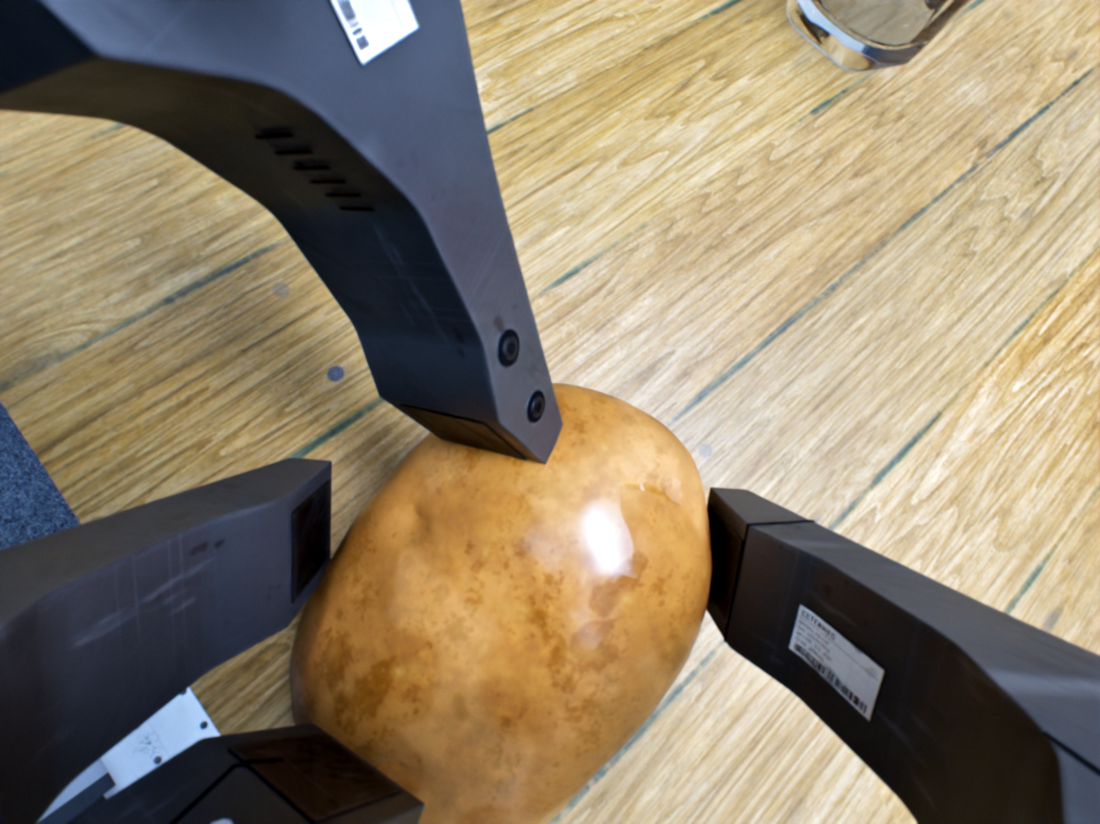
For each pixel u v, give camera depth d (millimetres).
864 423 174
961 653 59
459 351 68
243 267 150
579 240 172
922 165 209
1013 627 65
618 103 189
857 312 185
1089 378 196
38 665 53
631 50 197
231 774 61
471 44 185
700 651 146
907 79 220
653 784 135
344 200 54
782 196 192
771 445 166
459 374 71
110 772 352
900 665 67
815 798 142
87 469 131
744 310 177
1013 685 54
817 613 80
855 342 181
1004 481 178
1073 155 226
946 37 231
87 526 68
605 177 180
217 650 77
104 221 147
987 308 196
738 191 189
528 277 166
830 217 193
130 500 131
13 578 55
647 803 134
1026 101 230
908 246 197
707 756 139
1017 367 191
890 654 68
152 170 153
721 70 202
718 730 142
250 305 148
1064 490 181
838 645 76
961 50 230
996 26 239
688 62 200
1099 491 184
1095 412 192
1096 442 189
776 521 93
